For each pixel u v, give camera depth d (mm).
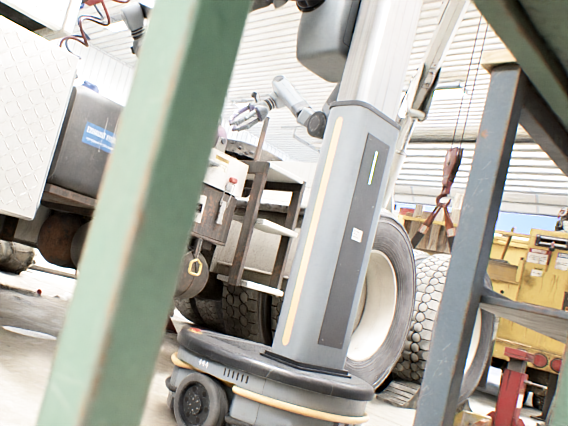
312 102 14716
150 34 230
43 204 2558
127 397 211
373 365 3056
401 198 19641
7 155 1625
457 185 17514
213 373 1537
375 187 1659
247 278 2828
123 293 205
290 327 1577
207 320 5106
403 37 1707
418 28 9793
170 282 219
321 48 1765
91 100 1906
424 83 6545
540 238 5781
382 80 1664
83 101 1887
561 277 5613
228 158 2356
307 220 1629
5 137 1615
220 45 223
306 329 1549
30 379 1712
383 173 1677
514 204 16907
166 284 218
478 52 10057
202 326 5477
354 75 1653
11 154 1632
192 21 213
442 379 814
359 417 1531
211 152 226
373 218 1671
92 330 208
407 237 3142
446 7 6284
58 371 218
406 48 1722
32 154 1673
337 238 1577
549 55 479
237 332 3054
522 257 8764
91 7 12559
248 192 3395
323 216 1589
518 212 16973
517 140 13456
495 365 6855
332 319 1593
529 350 5258
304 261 1599
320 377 1479
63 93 1717
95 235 223
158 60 221
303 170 3056
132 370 212
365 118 1605
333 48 1732
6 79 1599
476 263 820
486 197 833
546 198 16164
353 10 1744
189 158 219
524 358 2916
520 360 2962
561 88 509
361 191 1620
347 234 1599
